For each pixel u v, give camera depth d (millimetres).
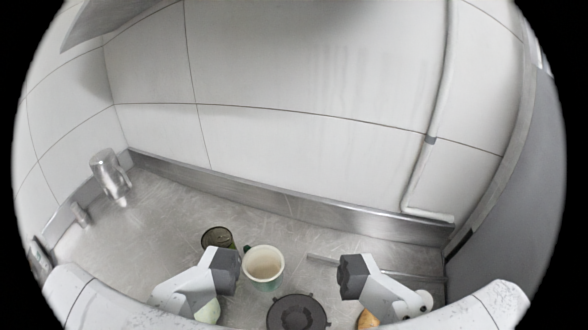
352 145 429
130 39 453
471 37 208
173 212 605
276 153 515
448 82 264
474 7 163
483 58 216
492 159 305
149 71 504
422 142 364
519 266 127
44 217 326
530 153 163
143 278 396
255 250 421
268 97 434
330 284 424
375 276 71
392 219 471
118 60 523
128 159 792
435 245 468
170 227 552
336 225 553
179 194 679
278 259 421
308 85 389
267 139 500
